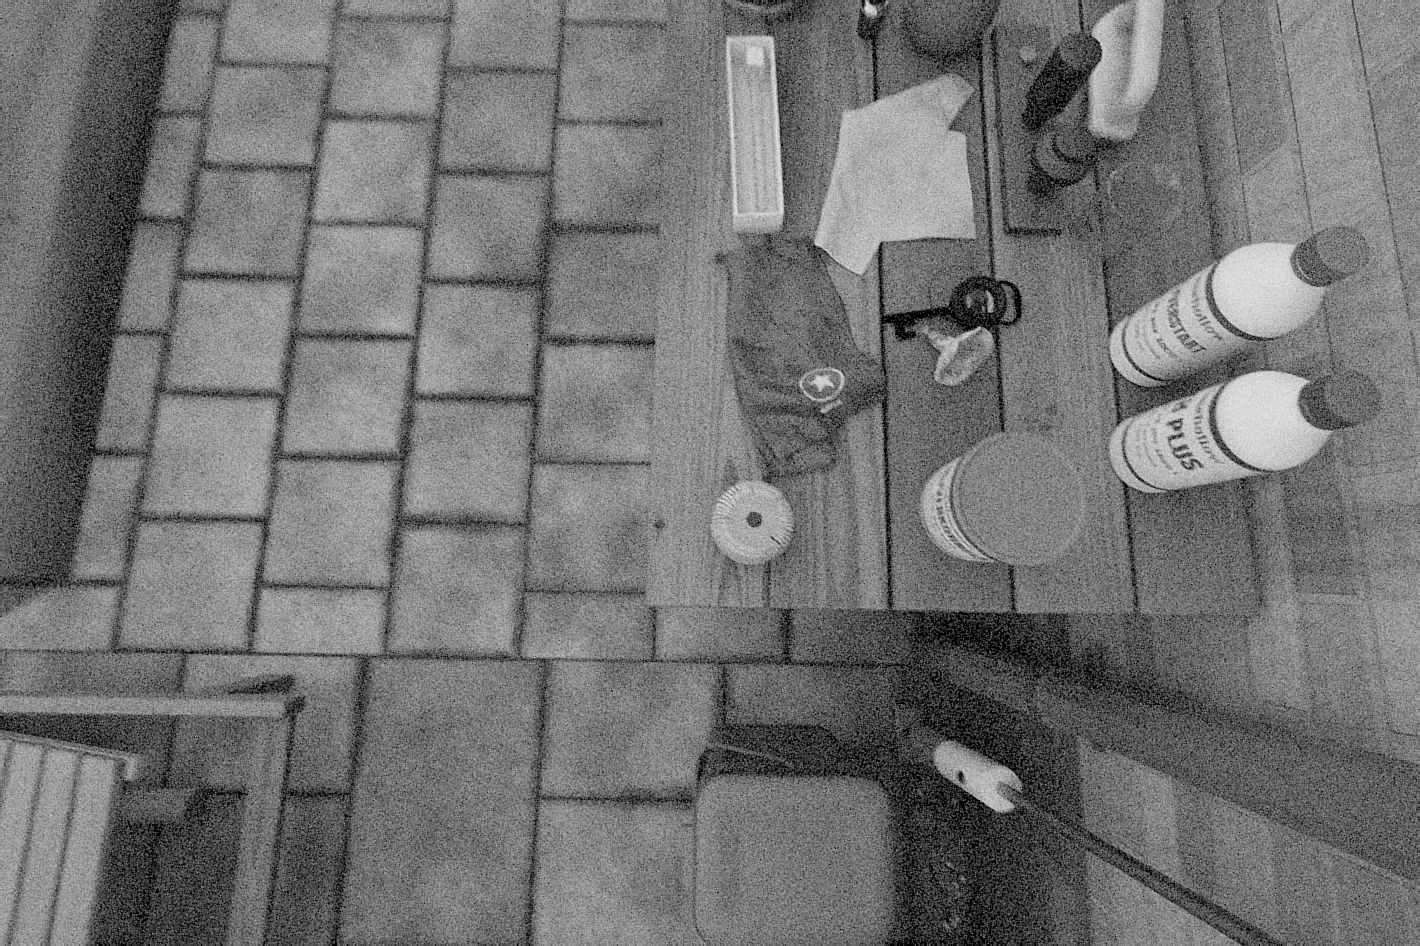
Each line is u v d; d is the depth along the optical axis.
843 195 0.642
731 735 1.222
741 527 0.526
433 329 1.472
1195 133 0.673
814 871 0.921
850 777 0.945
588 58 1.597
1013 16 0.696
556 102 1.580
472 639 1.353
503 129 1.561
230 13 1.611
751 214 0.615
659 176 1.543
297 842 1.282
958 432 0.615
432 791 1.300
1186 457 0.516
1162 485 0.569
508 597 1.368
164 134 1.552
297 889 1.267
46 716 1.320
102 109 1.417
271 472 1.412
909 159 0.657
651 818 1.295
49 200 1.308
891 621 1.366
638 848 1.285
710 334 0.630
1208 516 0.603
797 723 1.329
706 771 1.008
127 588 1.366
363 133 1.556
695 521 0.598
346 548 1.384
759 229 0.641
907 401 0.620
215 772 1.304
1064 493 0.506
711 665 1.348
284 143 1.551
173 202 1.521
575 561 1.383
